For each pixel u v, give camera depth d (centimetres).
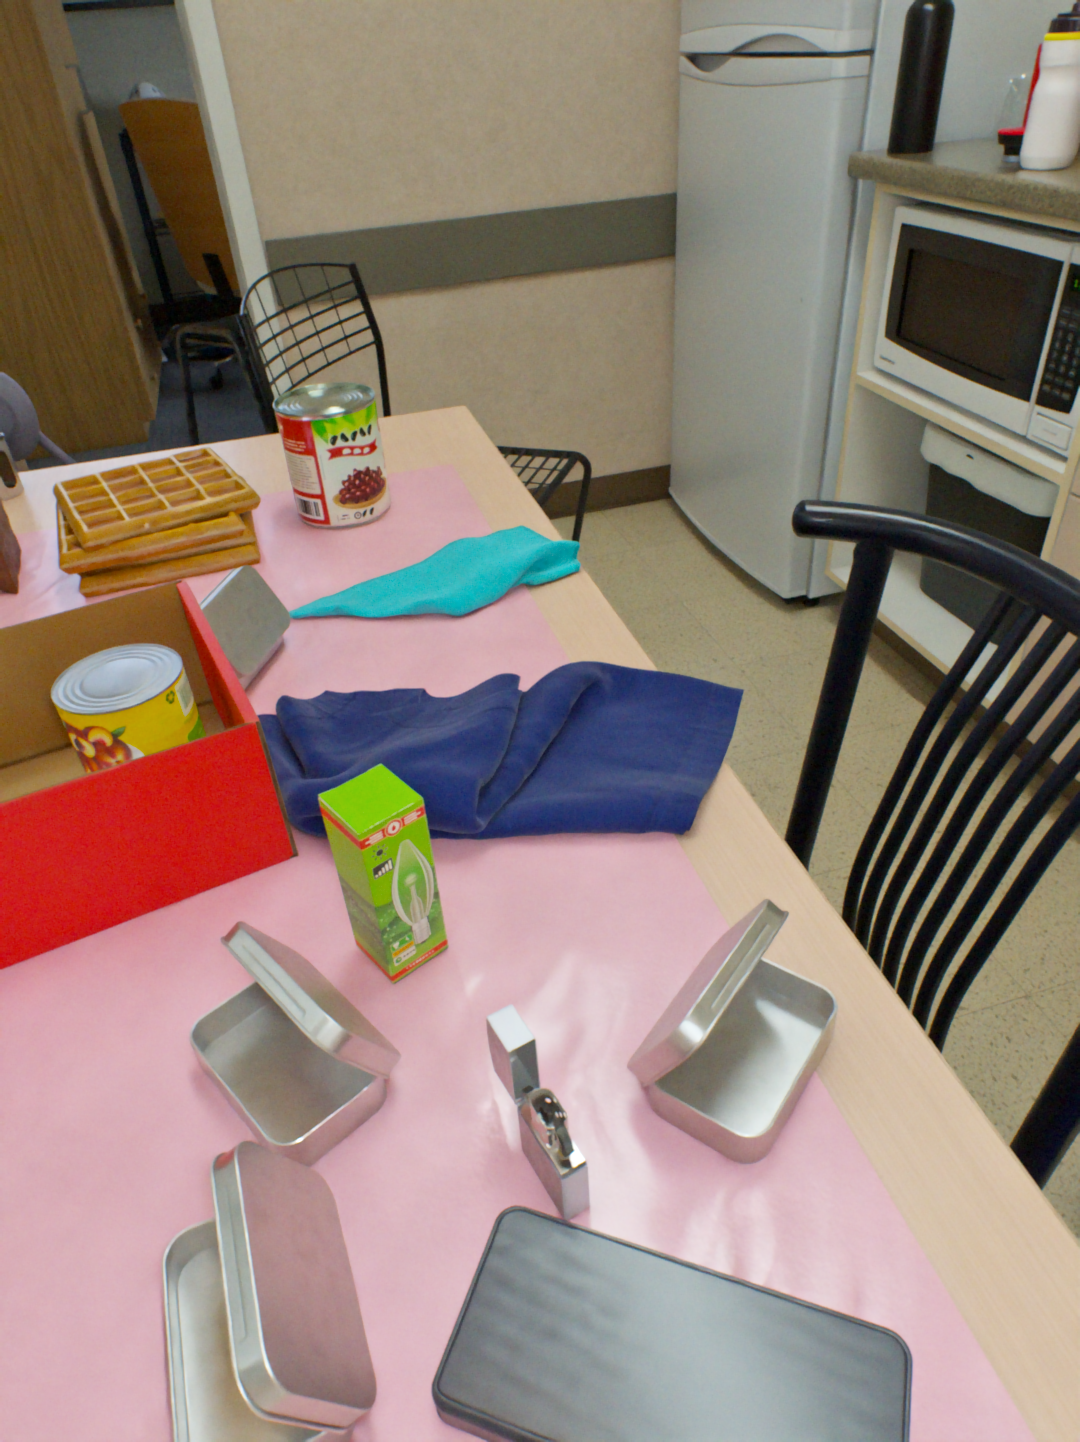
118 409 338.8
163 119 318.3
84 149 315.1
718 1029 47.1
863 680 197.5
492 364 242.7
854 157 162.6
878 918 83.5
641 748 64.5
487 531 95.5
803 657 205.9
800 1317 35.1
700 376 228.6
